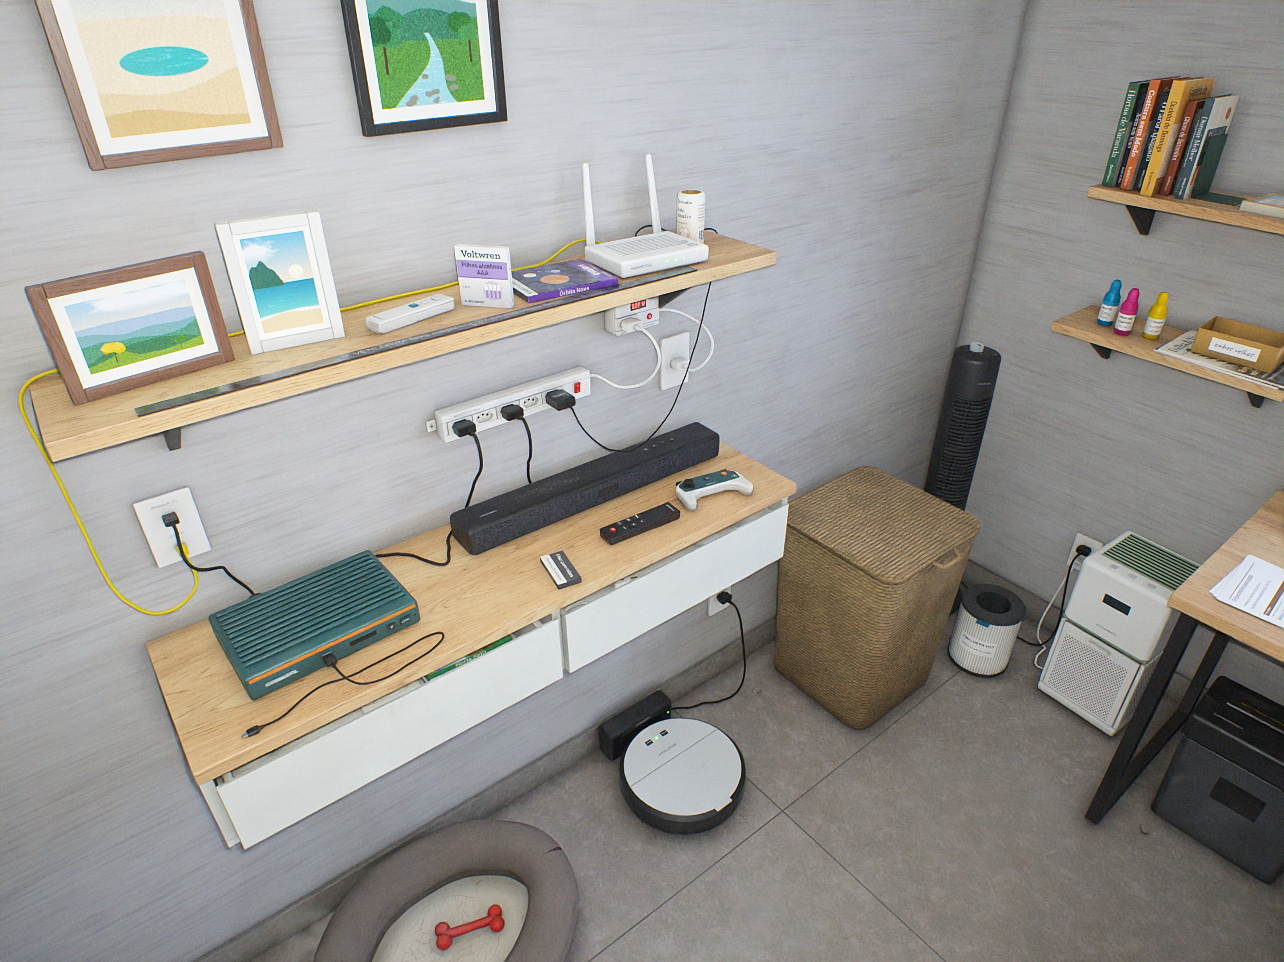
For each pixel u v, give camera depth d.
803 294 1.970
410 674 1.248
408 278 1.320
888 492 2.252
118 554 1.212
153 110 1.002
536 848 1.790
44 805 1.302
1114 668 2.152
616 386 1.646
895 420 2.507
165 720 1.377
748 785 2.119
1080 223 2.129
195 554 1.281
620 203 1.519
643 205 1.555
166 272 0.995
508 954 1.643
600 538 1.538
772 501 1.675
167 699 1.193
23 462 1.082
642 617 1.562
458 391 1.471
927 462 2.765
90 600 1.214
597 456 1.763
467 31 1.203
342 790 1.260
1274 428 1.928
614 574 1.454
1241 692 1.896
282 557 1.389
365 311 1.257
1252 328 1.859
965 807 2.055
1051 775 2.135
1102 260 2.116
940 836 1.985
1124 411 2.204
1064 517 2.456
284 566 1.399
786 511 1.724
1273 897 1.833
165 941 1.577
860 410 2.355
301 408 1.299
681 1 1.417
